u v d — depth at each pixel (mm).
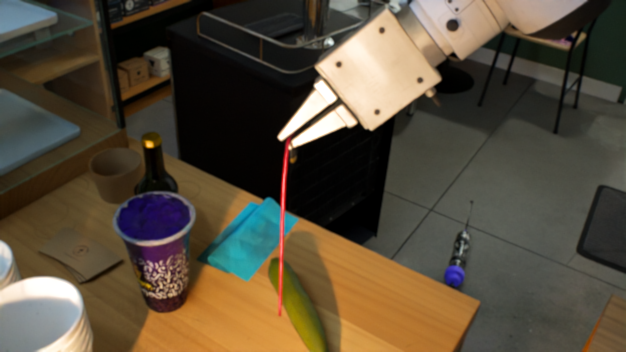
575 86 3427
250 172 1674
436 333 711
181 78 1734
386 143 1940
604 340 694
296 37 1659
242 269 788
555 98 3330
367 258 822
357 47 547
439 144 2838
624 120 3142
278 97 1446
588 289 2033
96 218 869
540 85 3471
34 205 888
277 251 827
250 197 930
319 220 1831
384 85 561
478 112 3138
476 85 3425
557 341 1831
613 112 3217
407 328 717
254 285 769
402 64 550
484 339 1833
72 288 513
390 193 2486
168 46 1713
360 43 545
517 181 2596
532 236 2275
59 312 540
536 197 2498
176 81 1761
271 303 743
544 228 2319
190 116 1786
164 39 3385
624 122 3122
